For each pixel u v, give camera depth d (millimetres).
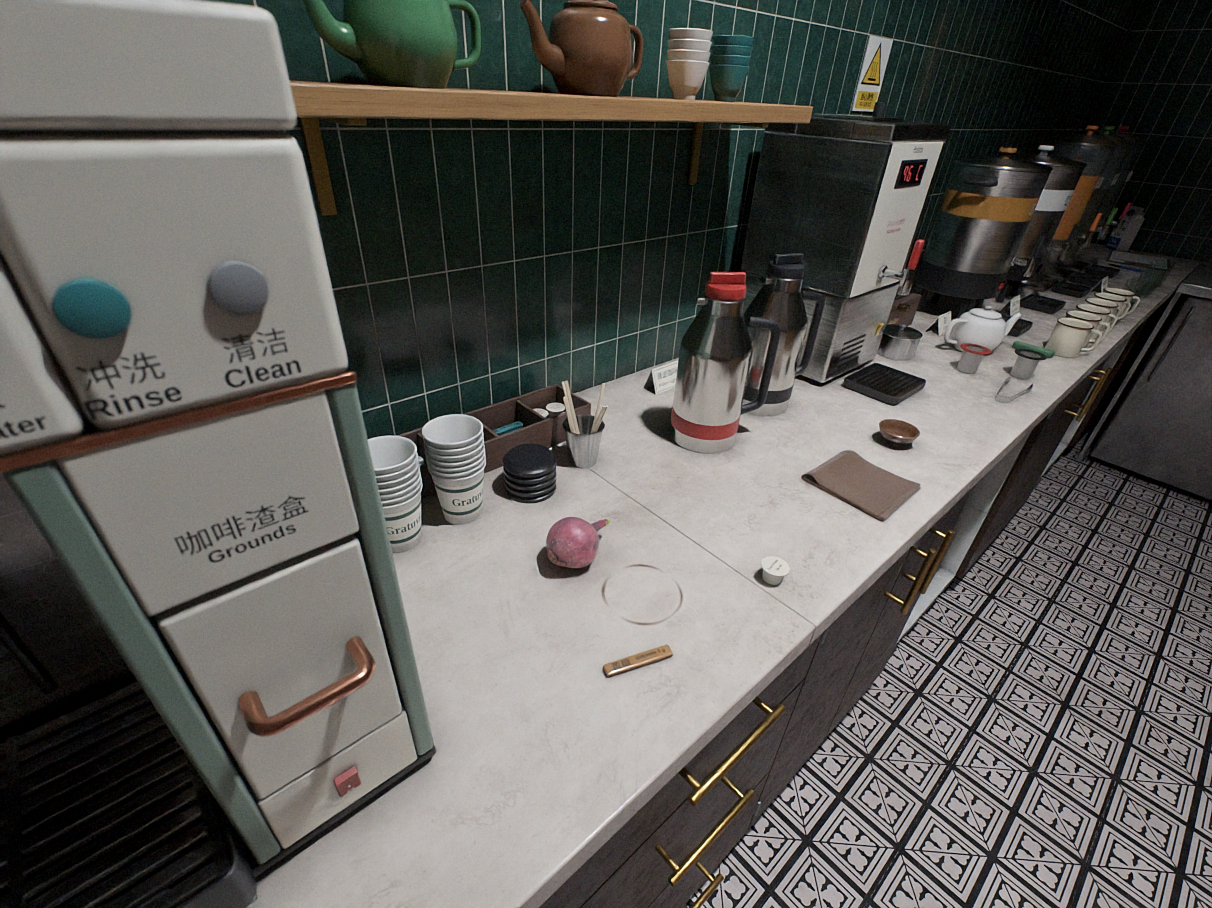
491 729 582
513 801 524
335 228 778
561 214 1011
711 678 645
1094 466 2808
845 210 1134
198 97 233
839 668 1130
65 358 242
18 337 229
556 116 717
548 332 1109
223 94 238
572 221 1033
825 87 1347
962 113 1879
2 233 215
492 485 936
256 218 264
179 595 316
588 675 641
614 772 551
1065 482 2674
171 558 305
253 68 240
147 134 232
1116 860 1323
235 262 264
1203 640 1897
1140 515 2479
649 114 810
